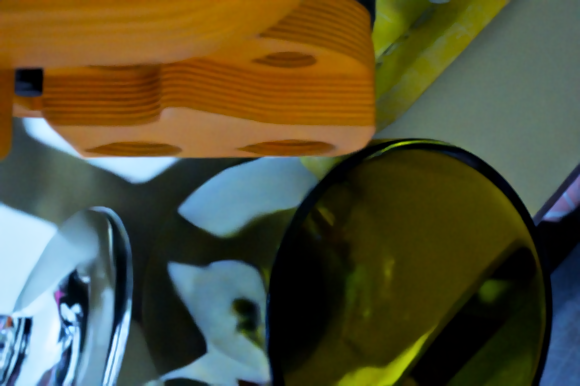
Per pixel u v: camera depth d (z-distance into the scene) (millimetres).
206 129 62
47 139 271
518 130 352
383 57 309
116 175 280
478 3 307
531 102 356
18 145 267
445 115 337
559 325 360
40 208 269
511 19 353
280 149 71
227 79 59
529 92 356
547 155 359
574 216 532
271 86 61
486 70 346
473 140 342
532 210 354
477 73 344
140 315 282
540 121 358
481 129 344
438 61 298
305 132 63
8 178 265
